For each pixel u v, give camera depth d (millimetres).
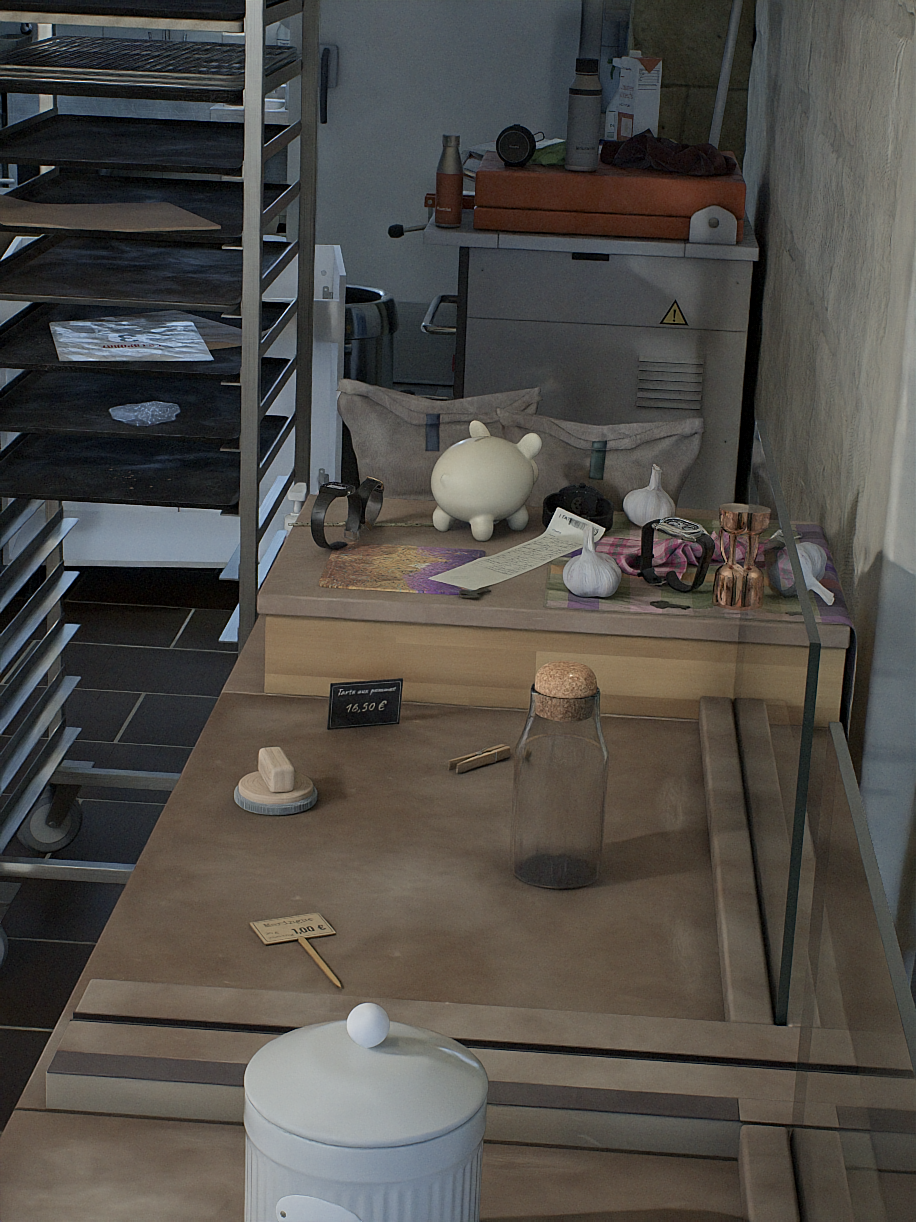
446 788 2163
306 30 3750
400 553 2502
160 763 4610
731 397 5038
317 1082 1316
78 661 5175
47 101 3814
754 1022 1680
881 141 3016
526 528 2626
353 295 6287
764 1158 1500
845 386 3306
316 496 2723
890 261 2885
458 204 5008
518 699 2373
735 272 4957
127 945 1825
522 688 2369
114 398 3628
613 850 2040
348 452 6123
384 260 7929
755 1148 1512
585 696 1920
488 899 1932
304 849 2016
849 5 3580
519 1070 1598
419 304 7965
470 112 7759
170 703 4940
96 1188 1491
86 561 5527
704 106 6023
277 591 2361
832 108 3768
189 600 5633
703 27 5961
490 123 7765
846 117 3512
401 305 7970
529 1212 1483
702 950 1856
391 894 1934
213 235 3341
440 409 2886
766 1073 1608
